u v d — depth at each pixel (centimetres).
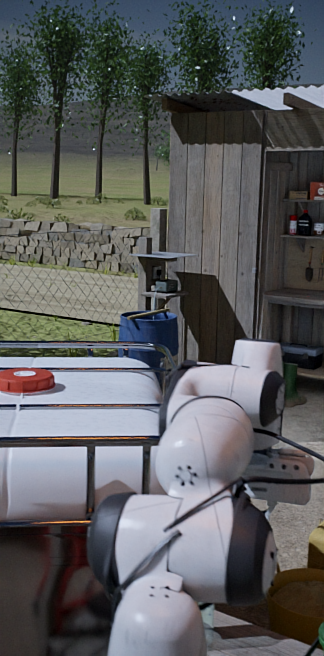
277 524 439.7
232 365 127.8
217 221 559.7
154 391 276.2
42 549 207.0
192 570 87.0
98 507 93.4
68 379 274.9
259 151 534.3
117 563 89.0
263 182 537.8
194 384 124.8
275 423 133.8
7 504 207.9
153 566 87.8
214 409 100.4
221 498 91.4
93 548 90.6
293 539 422.0
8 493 207.5
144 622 82.1
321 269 733.9
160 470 94.5
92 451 205.0
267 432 125.3
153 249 588.6
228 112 542.8
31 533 206.1
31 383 253.1
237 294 559.3
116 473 209.9
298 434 598.0
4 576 207.5
